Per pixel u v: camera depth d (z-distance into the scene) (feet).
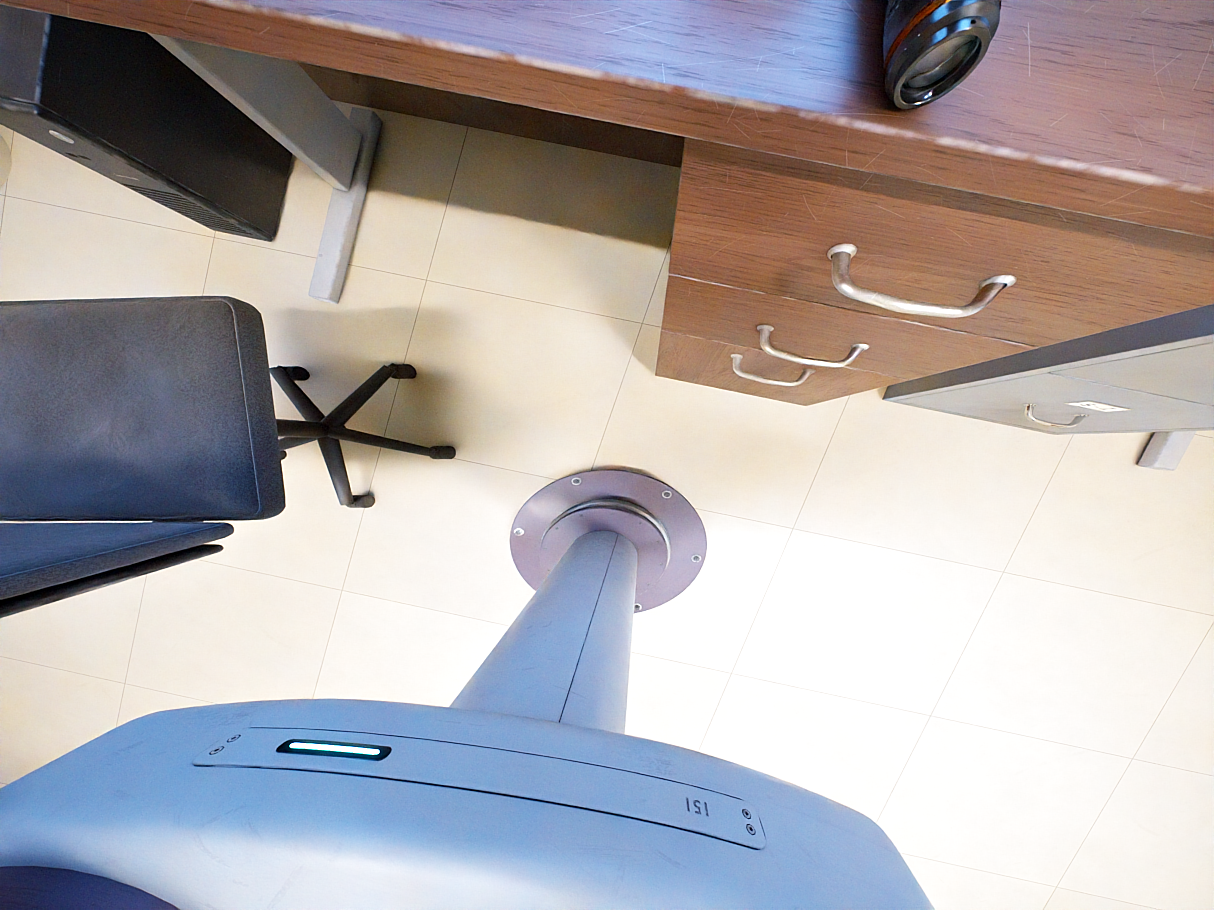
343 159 2.643
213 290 3.018
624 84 0.534
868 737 3.249
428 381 3.037
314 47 0.577
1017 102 0.511
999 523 2.995
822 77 0.516
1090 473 2.925
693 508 2.921
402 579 3.243
